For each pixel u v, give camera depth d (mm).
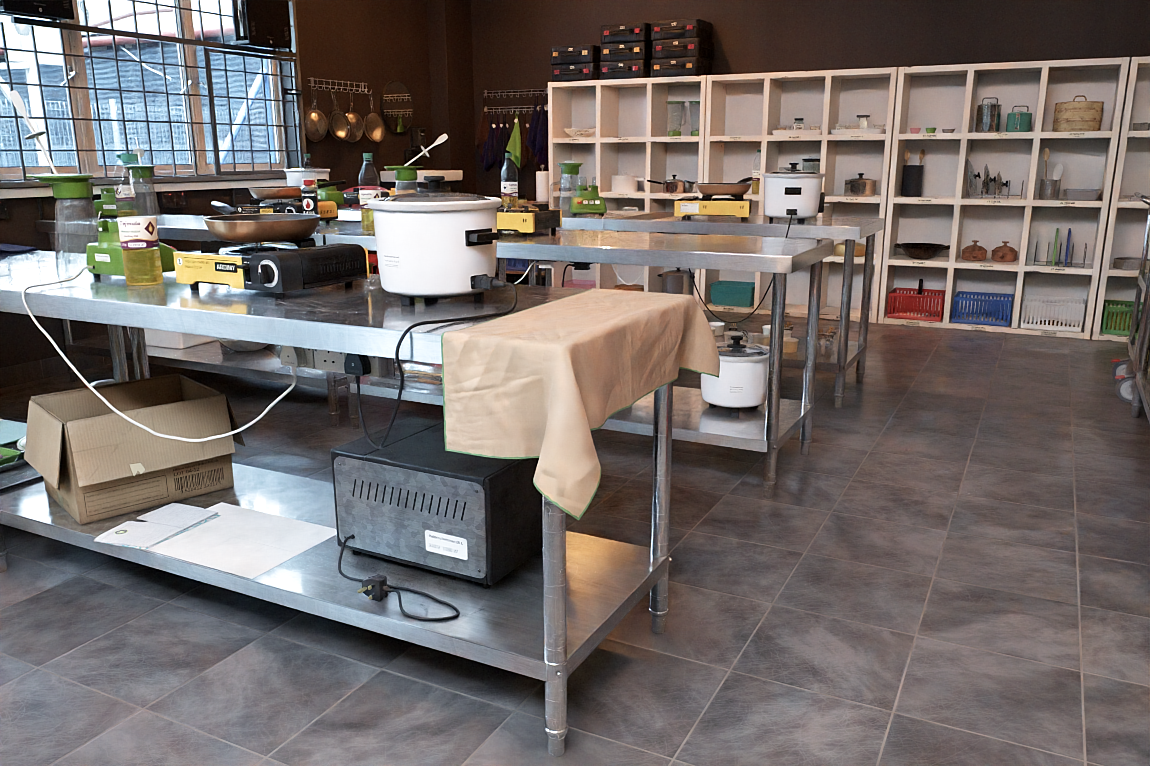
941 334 5710
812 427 3790
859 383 4508
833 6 6083
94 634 2175
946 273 6125
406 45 6911
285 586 1976
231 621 2233
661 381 1869
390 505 2009
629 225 4312
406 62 6933
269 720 1842
